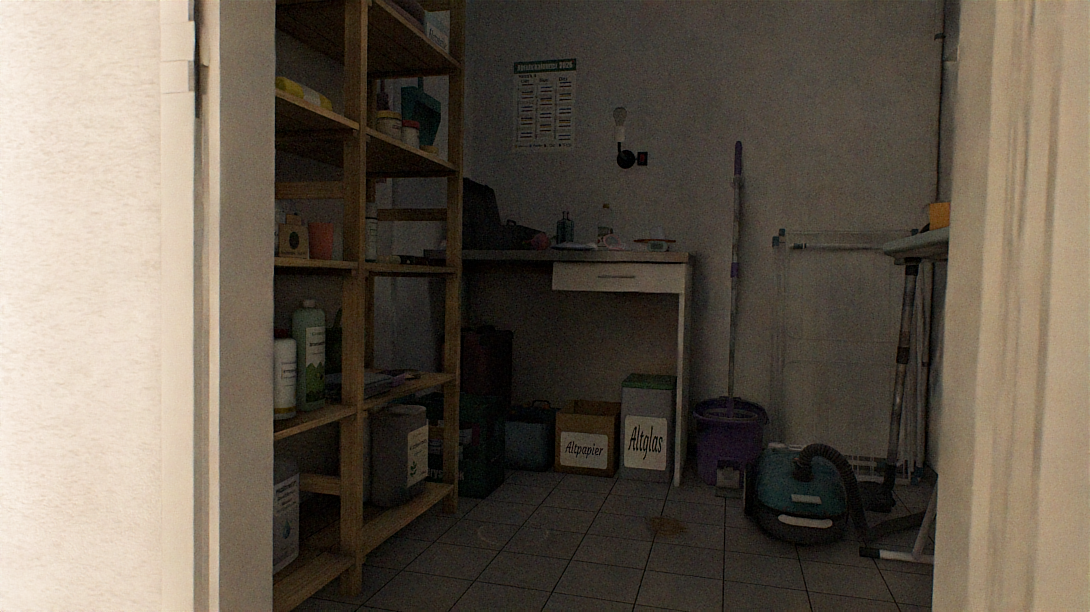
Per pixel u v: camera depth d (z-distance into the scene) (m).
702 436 2.600
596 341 3.144
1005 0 0.604
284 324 1.930
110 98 0.854
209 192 0.832
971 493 0.626
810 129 2.872
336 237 2.170
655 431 2.612
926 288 2.739
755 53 2.918
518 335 3.242
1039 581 0.544
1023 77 0.581
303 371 1.529
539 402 3.227
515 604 1.614
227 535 0.861
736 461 2.413
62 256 0.883
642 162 3.038
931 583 1.777
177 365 0.822
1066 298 0.532
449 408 2.206
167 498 0.832
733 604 1.637
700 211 3.002
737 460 2.412
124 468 0.868
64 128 0.874
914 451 2.810
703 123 2.985
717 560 1.895
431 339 2.888
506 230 2.769
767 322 2.944
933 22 2.737
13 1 0.889
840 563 1.892
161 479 0.854
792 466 2.061
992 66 0.609
